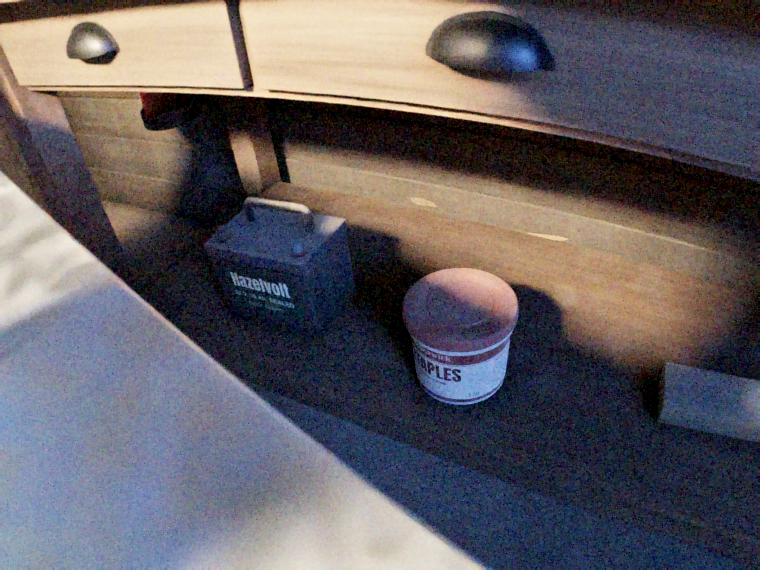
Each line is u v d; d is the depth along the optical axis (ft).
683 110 1.138
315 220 2.895
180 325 3.122
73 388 0.461
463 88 1.351
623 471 2.327
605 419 2.529
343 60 1.437
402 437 2.782
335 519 0.367
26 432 0.425
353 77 1.464
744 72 1.014
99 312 0.536
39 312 0.544
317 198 4.056
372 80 1.446
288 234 2.814
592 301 3.111
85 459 0.405
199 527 0.364
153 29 1.623
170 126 3.973
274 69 1.552
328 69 1.478
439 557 0.346
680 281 3.215
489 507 3.118
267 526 0.364
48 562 0.341
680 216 3.205
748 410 2.359
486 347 2.321
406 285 3.273
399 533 0.359
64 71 1.966
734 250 3.173
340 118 3.839
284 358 2.894
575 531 2.979
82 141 5.451
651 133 1.213
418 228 3.696
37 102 2.314
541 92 1.268
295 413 3.657
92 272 0.590
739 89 1.044
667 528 2.315
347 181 4.231
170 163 5.031
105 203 5.988
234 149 4.009
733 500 2.180
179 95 3.906
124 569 0.340
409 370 2.799
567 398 2.628
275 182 4.287
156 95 3.805
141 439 0.419
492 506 3.122
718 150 1.160
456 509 3.119
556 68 1.209
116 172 5.560
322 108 3.843
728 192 2.950
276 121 4.110
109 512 0.371
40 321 0.533
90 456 0.407
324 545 0.354
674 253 3.396
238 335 3.036
